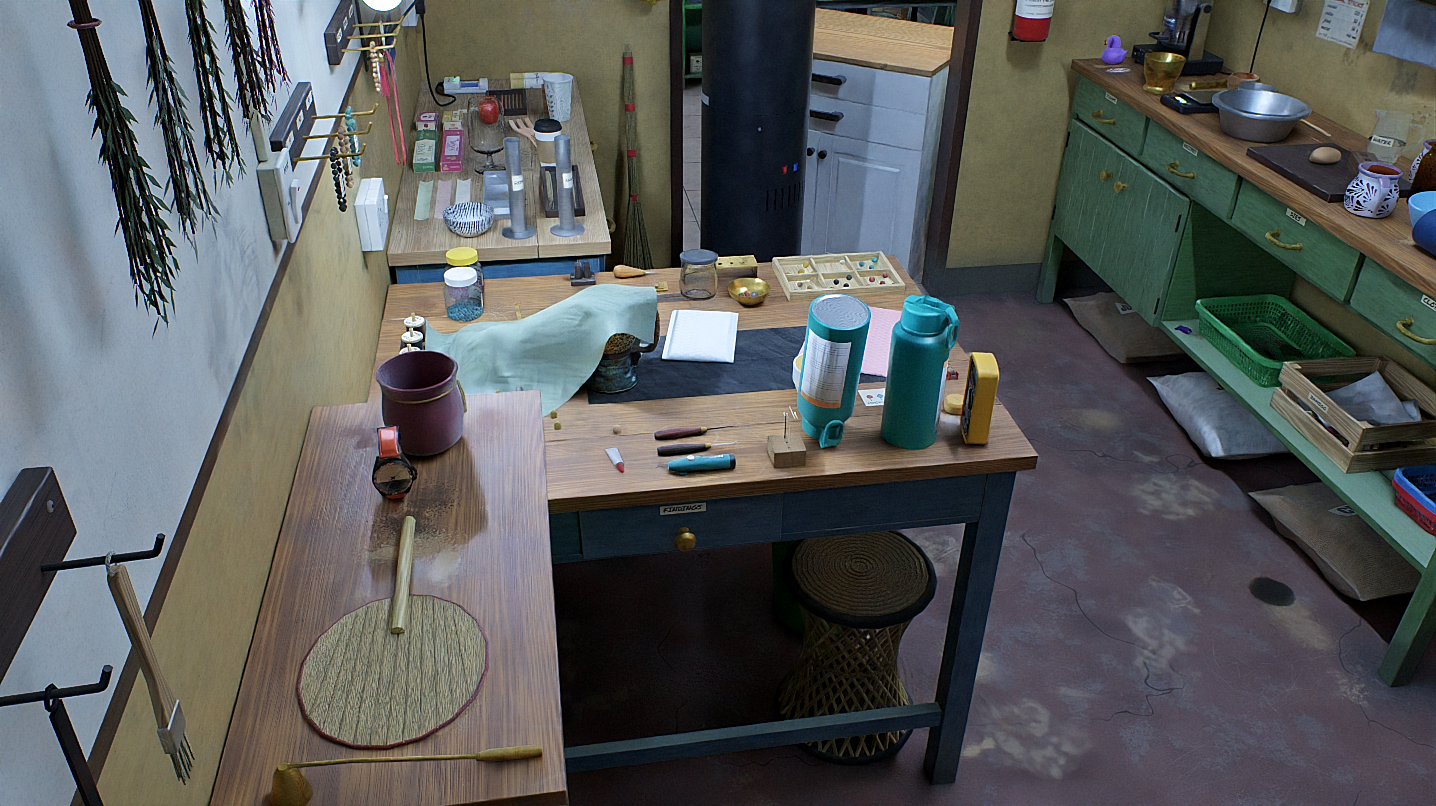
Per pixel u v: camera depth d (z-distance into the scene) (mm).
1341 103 2973
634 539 1677
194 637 896
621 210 3569
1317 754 2229
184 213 753
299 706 982
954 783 2155
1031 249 3910
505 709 982
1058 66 3560
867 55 3741
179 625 863
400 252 2195
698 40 6297
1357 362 2752
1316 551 2674
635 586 2623
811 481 1667
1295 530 2733
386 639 1047
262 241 1217
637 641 2469
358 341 1791
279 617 1077
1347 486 2502
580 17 3227
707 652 2443
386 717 968
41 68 694
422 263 2214
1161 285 3113
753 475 1659
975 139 3647
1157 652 2465
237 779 914
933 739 2113
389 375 1306
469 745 948
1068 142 3587
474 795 905
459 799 901
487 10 3173
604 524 1651
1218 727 2285
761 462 1688
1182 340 3075
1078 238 3570
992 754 2216
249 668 1019
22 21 673
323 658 1026
